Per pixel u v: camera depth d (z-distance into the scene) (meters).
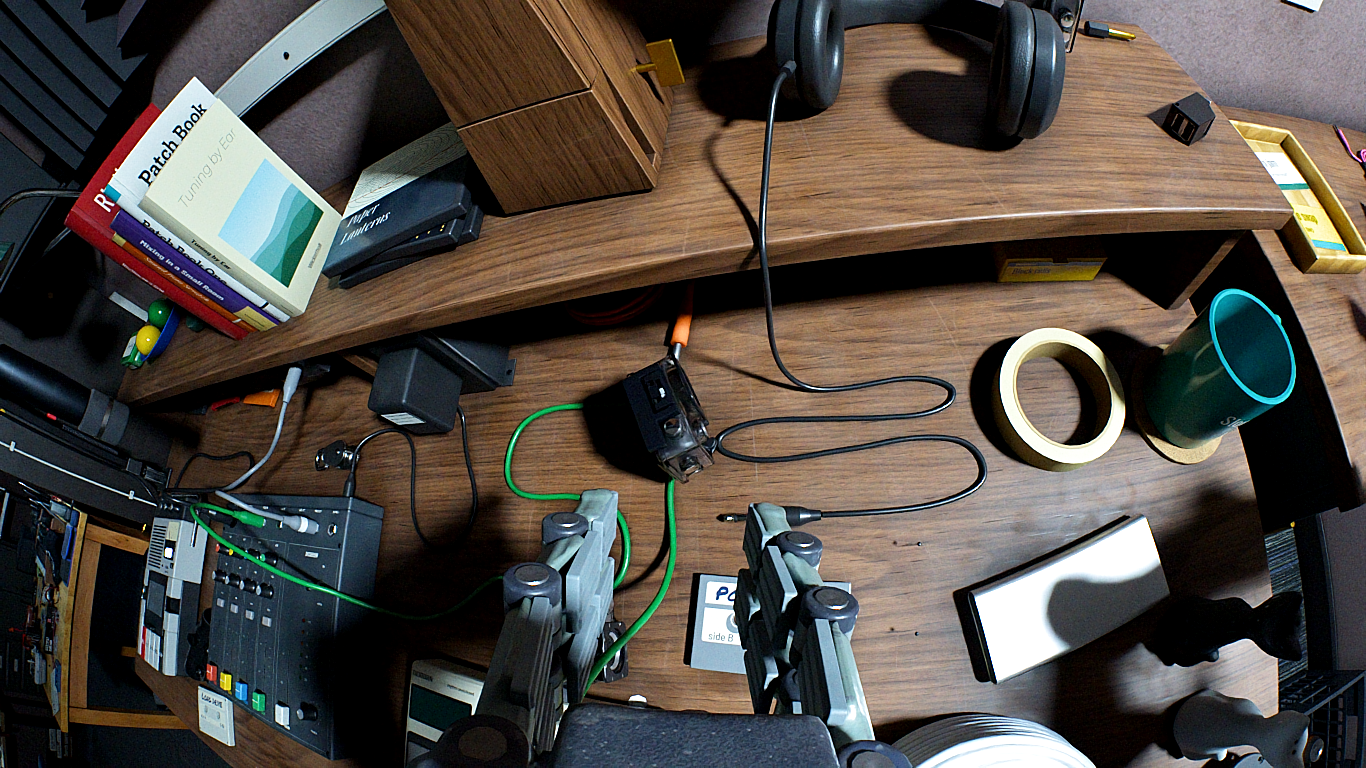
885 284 0.374
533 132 0.242
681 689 0.290
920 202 0.227
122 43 0.206
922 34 0.290
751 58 0.322
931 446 0.312
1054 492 0.271
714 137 0.290
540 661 0.086
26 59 0.152
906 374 0.339
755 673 0.131
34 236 0.287
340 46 0.324
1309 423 0.182
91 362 0.520
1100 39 0.246
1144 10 0.239
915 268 0.372
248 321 0.357
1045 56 0.166
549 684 0.110
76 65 0.197
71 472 0.458
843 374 0.353
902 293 0.366
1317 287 0.184
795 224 0.243
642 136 0.270
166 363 0.464
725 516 0.326
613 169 0.265
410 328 0.318
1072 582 0.231
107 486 0.530
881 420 0.330
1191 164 0.185
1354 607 0.324
